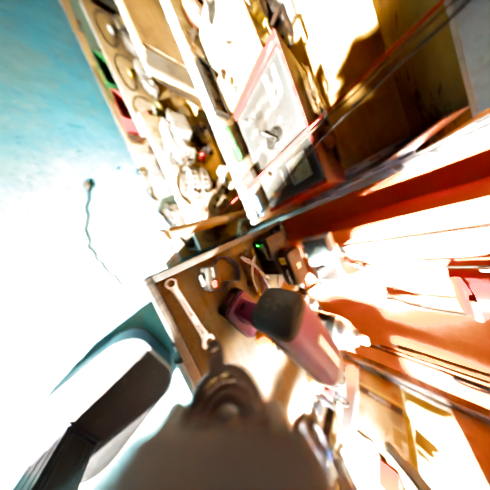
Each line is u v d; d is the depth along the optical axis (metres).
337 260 0.360
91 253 0.795
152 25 0.479
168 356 0.807
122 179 0.965
